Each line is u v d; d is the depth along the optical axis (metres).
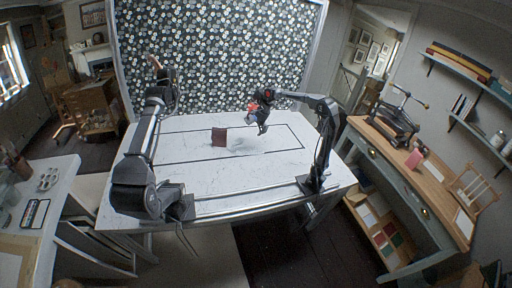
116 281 0.781
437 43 0.728
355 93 3.083
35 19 1.123
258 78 1.174
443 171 0.889
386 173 1.005
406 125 1.025
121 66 0.795
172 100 0.475
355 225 1.437
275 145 1.050
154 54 0.844
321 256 1.196
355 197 1.413
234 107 1.278
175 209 0.540
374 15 2.829
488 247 0.419
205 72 1.031
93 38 1.977
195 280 0.955
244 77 1.138
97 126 1.776
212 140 0.943
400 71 1.196
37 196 0.340
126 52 0.767
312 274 1.075
